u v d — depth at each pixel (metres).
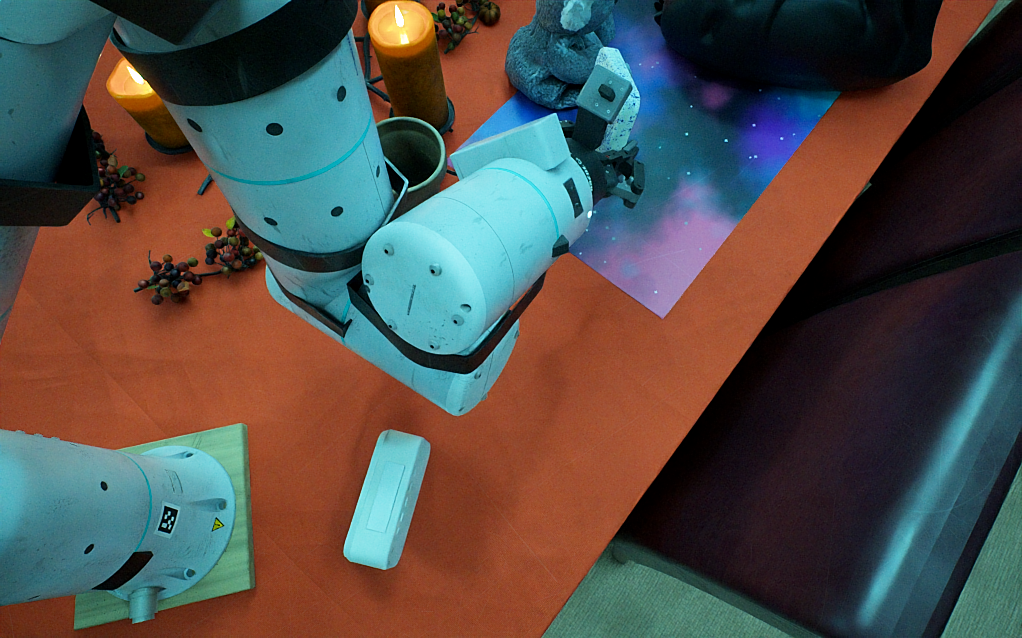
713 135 0.796
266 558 0.603
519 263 0.378
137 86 0.698
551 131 0.426
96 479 0.437
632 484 0.628
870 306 0.640
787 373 0.683
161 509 0.505
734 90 0.824
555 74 0.758
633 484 0.628
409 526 0.614
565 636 1.244
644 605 1.265
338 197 0.329
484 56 0.850
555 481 0.630
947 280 0.558
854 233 0.892
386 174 0.375
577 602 1.268
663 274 0.719
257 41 0.233
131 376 0.675
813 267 0.980
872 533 0.418
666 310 0.702
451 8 0.844
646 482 0.628
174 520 0.523
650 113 0.810
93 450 0.466
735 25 0.743
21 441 0.393
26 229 0.181
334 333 0.460
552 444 0.645
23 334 0.694
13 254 0.182
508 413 0.657
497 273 0.357
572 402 0.662
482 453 0.641
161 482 0.519
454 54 0.852
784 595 0.447
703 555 0.574
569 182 0.441
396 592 0.591
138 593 0.537
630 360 0.680
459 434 0.649
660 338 0.690
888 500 0.427
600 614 1.259
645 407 0.659
